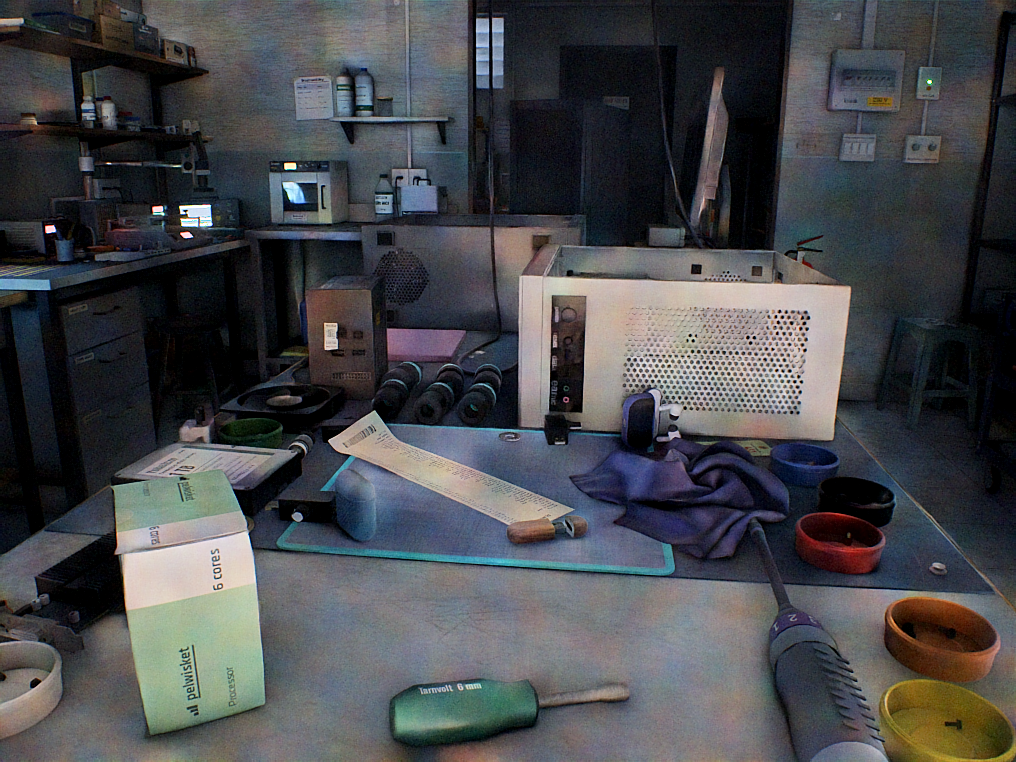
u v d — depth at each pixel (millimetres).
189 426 823
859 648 500
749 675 474
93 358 2395
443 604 552
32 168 2992
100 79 3383
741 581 584
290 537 639
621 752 410
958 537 2321
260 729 423
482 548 625
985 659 458
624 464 744
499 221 1839
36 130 2577
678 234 1781
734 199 6140
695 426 902
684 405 897
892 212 3505
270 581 579
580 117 1883
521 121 1950
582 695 438
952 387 3577
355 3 3547
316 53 3627
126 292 2556
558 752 410
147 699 406
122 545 392
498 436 887
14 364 2074
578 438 883
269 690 456
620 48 5945
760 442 877
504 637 513
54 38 2600
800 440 889
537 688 462
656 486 689
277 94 3698
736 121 5968
